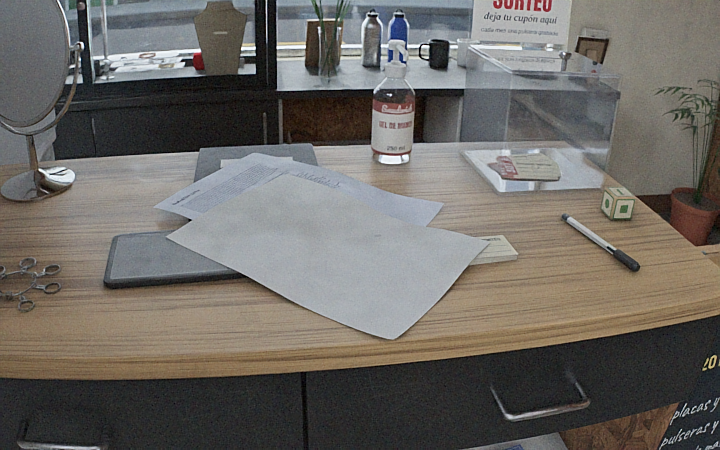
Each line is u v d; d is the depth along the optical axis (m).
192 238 0.666
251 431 0.575
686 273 0.635
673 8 2.388
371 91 1.895
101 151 1.844
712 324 0.633
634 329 0.581
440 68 2.191
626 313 0.568
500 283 0.617
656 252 0.679
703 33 2.465
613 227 0.737
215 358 0.506
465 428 0.624
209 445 0.576
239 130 1.896
